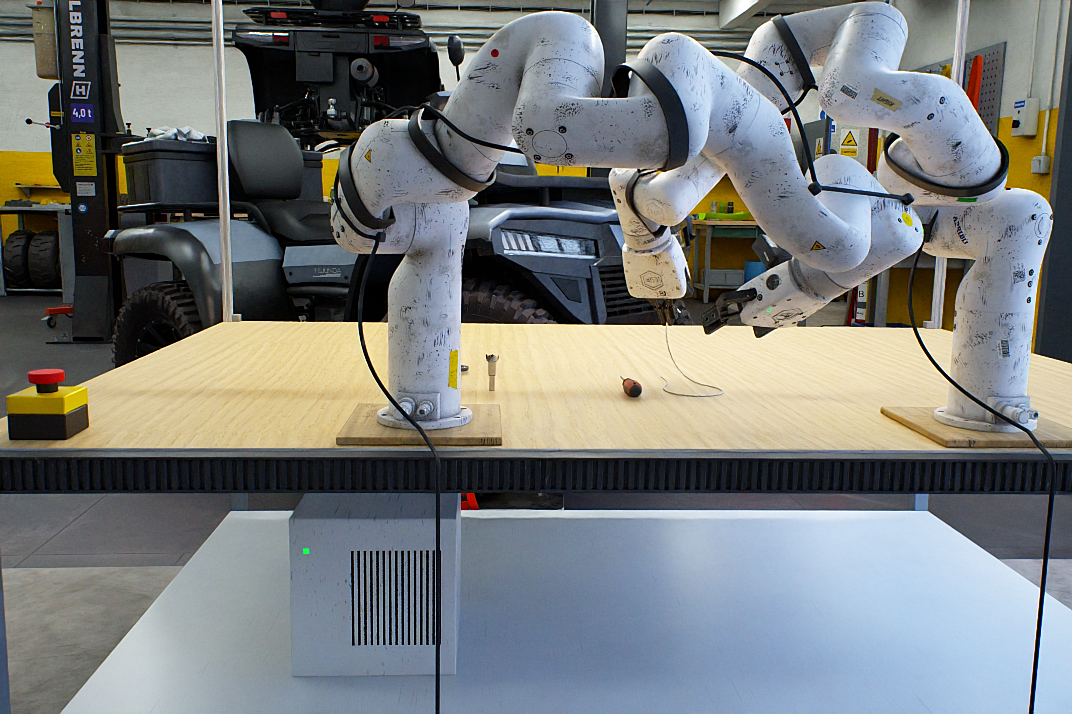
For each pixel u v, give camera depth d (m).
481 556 2.109
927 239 1.310
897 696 1.535
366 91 6.364
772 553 2.159
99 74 6.549
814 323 8.593
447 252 1.200
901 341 2.196
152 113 10.142
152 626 1.741
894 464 1.163
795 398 1.507
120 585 2.501
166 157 3.969
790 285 1.191
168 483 1.123
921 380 1.689
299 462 1.127
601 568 2.050
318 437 1.205
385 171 1.062
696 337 2.207
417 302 1.198
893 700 1.522
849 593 1.942
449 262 1.204
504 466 1.137
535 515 2.394
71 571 2.592
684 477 1.151
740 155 1.014
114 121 6.641
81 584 2.505
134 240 3.785
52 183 10.184
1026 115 4.511
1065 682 1.594
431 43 5.905
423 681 1.553
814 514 2.442
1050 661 1.667
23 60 9.980
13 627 2.252
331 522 1.525
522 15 10.236
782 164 1.008
